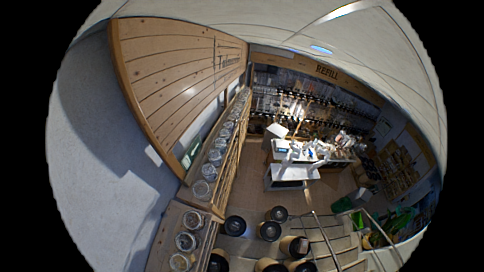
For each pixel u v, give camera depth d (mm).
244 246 1262
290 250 965
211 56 675
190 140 919
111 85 195
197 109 723
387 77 297
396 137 2306
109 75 172
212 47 638
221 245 1236
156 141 388
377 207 1923
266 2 173
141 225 367
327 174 2956
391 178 2187
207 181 865
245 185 2582
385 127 2977
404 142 1846
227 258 872
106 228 148
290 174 2068
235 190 2462
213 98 958
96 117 166
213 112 1328
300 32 398
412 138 1417
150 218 452
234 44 1040
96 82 131
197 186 819
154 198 512
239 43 1203
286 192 2519
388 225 596
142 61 225
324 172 2861
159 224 527
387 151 2627
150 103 327
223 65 947
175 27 278
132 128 345
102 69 134
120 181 286
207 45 570
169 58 338
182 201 871
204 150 981
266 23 386
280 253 1184
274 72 2972
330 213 2072
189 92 574
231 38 897
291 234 1537
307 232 1543
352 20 102
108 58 138
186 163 728
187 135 855
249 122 3601
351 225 1377
